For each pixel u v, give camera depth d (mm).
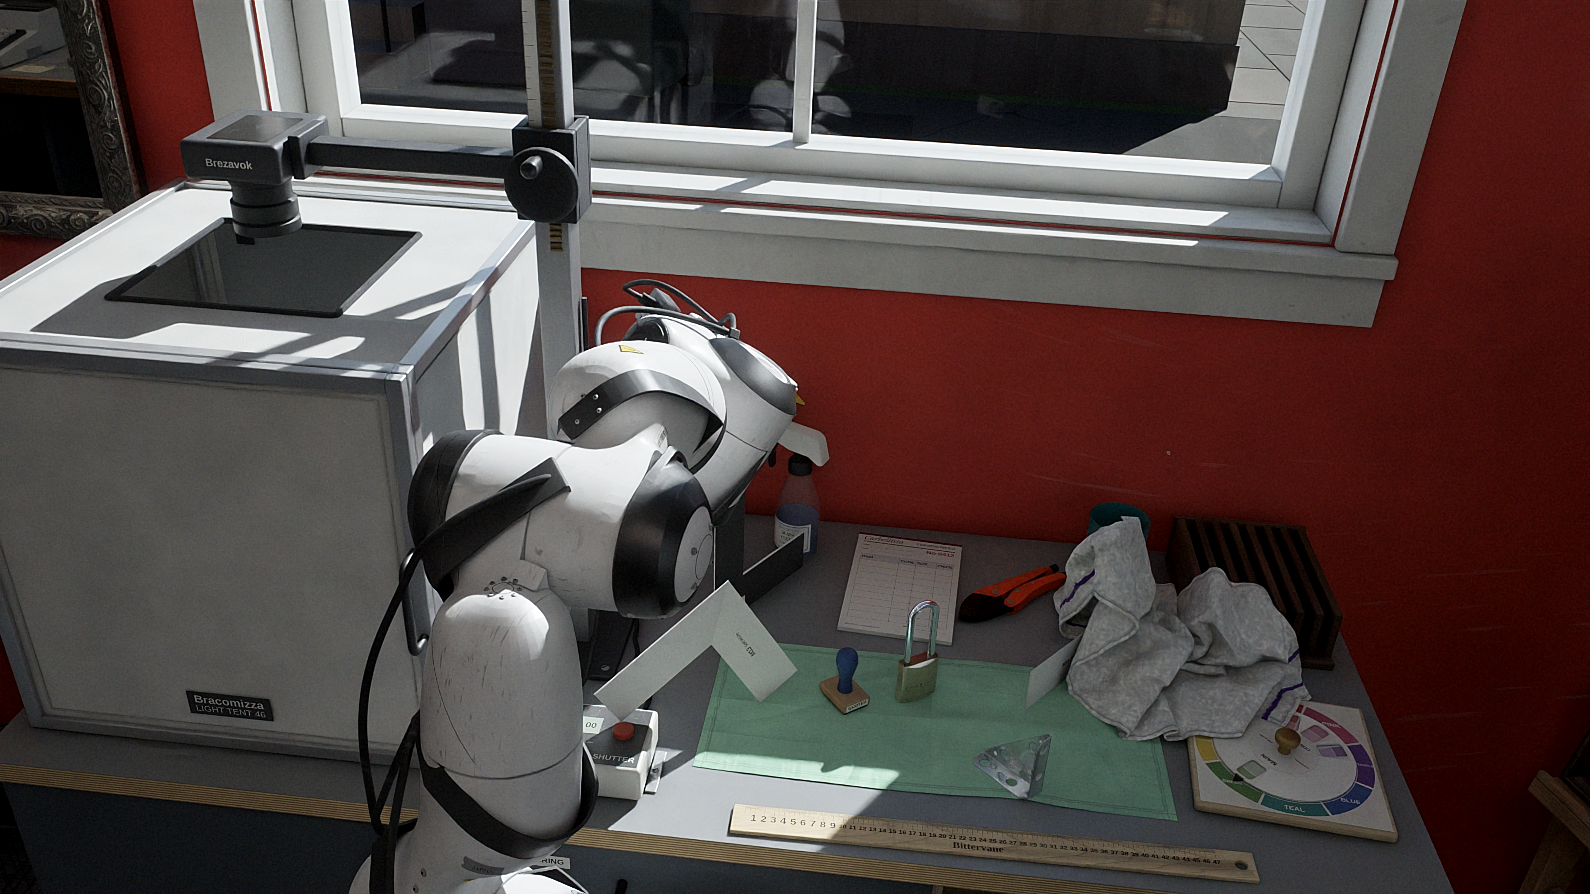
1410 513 1693
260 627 1273
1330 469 1675
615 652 1509
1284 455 1672
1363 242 1507
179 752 1350
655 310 1242
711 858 1283
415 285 1309
